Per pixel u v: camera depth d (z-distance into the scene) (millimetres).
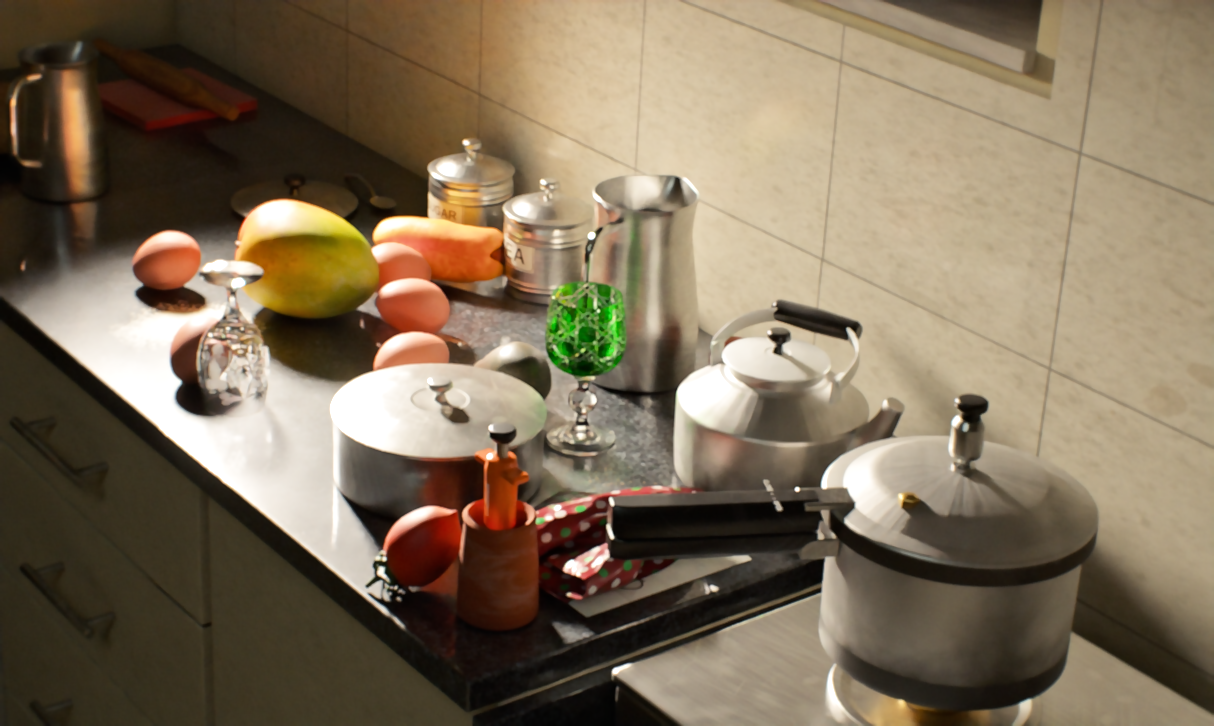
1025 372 1986
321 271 2261
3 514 2611
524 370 2100
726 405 1973
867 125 2083
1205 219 1788
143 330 2284
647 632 1819
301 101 2954
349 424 1953
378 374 2051
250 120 2915
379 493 1936
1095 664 1781
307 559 1890
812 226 2177
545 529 1854
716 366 2030
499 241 2405
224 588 2147
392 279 2362
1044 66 1902
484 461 1760
